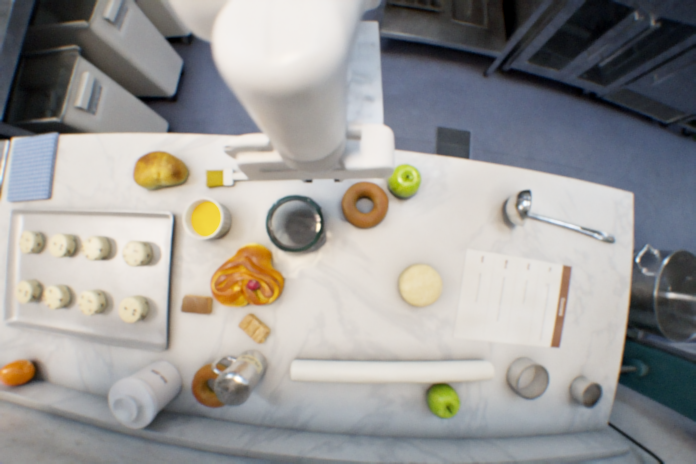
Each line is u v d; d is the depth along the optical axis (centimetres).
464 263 51.4
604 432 50.4
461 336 51.2
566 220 52.0
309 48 10.0
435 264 51.4
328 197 51.2
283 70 10.2
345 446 47.0
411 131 142.5
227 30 9.9
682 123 128.9
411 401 50.9
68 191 50.2
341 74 12.2
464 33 121.6
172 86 126.6
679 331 60.7
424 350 51.1
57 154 50.3
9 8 50.5
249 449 43.5
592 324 51.8
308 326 50.8
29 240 46.9
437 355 51.1
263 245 50.8
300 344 50.7
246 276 46.5
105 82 85.7
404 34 121.0
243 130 141.0
